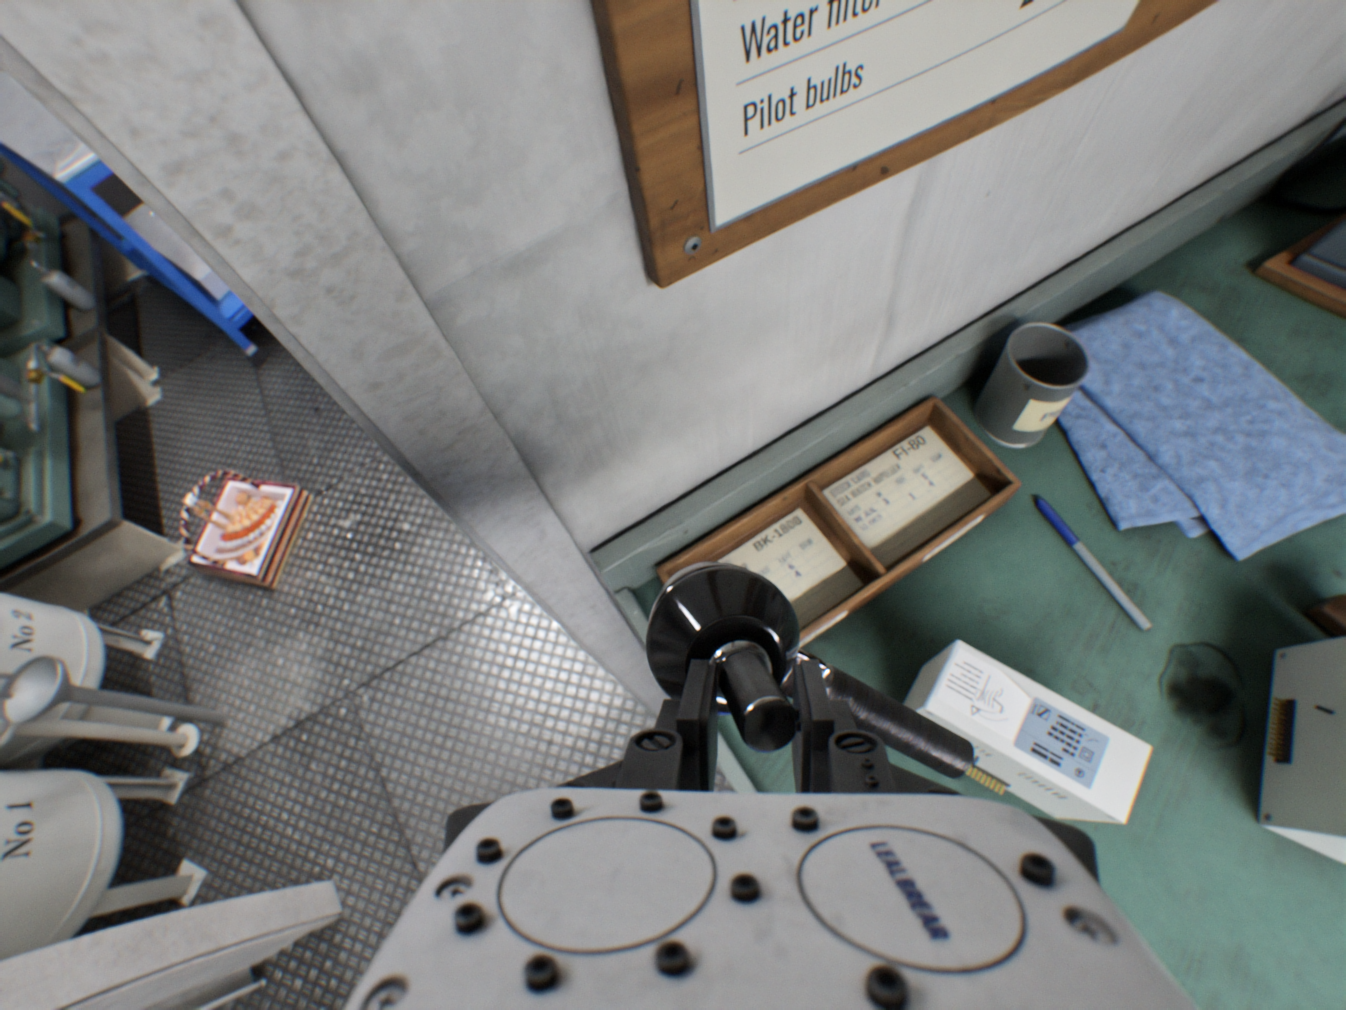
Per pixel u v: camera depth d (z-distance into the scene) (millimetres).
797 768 152
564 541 453
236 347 2189
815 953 62
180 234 177
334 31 157
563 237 257
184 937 917
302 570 1701
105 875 1148
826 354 454
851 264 379
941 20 238
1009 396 504
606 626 639
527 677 1472
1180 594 469
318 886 1264
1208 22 369
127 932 847
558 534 440
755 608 195
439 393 280
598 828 91
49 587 1629
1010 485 500
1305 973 363
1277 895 379
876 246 377
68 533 1565
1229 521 467
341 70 165
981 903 68
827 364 467
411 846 1334
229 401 2063
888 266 403
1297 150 576
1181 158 508
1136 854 399
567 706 1428
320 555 1713
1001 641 480
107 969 803
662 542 500
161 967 864
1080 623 474
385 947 70
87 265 2165
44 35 129
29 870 1032
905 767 452
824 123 253
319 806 1402
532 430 349
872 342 477
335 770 1436
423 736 1444
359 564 1680
